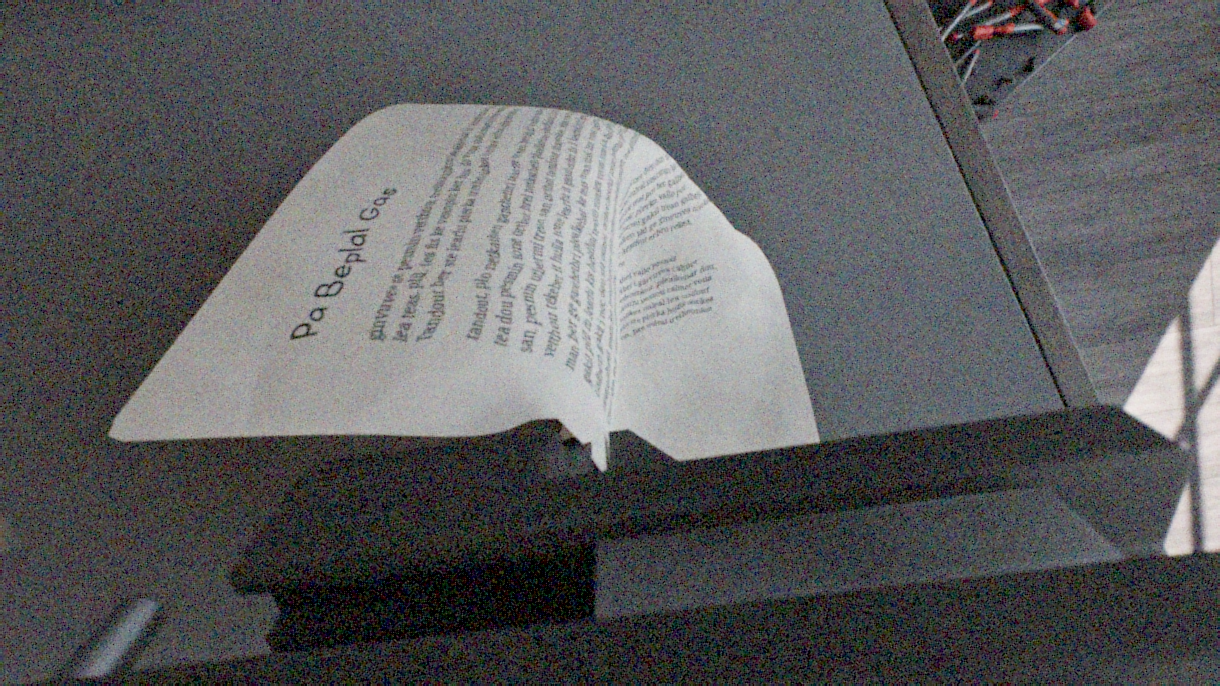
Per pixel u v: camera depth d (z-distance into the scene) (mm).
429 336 102
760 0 246
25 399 279
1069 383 262
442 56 253
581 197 149
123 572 289
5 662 298
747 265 250
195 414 92
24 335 275
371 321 106
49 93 261
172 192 264
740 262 247
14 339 276
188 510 284
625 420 266
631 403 263
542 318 111
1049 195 1071
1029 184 1069
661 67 250
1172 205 1066
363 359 98
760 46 248
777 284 259
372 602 59
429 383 94
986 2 799
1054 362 261
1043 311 258
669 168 213
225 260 268
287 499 60
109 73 259
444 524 53
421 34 252
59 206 267
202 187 264
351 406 91
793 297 261
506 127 171
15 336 276
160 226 267
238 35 255
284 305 111
